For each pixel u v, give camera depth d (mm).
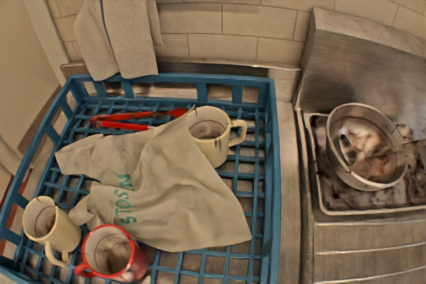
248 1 436
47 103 1663
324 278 370
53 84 1690
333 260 387
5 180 1395
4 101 1239
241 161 524
